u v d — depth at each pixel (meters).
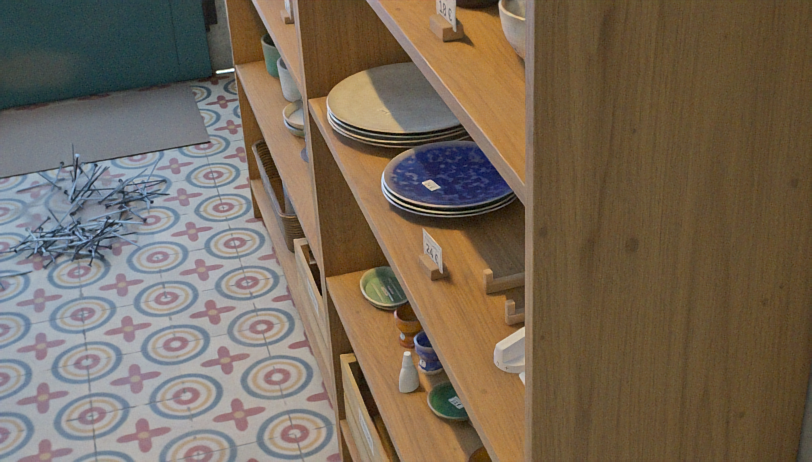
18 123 3.824
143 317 2.855
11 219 3.298
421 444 1.743
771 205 1.007
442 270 1.467
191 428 2.494
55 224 3.261
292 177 2.474
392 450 2.217
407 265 1.512
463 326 1.393
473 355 1.344
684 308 1.035
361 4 1.910
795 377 1.116
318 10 1.895
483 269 1.496
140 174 3.353
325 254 2.118
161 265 3.053
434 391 1.828
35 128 3.786
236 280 2.975
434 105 1.845
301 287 2.607
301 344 2.730
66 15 3.833
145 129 3.740
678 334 1.048
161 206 3.320
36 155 3.620
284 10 2.280
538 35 0.867
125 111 3.864
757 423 1.132
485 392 1.286
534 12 0.858
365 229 2.116
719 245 1.012
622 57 0.896
